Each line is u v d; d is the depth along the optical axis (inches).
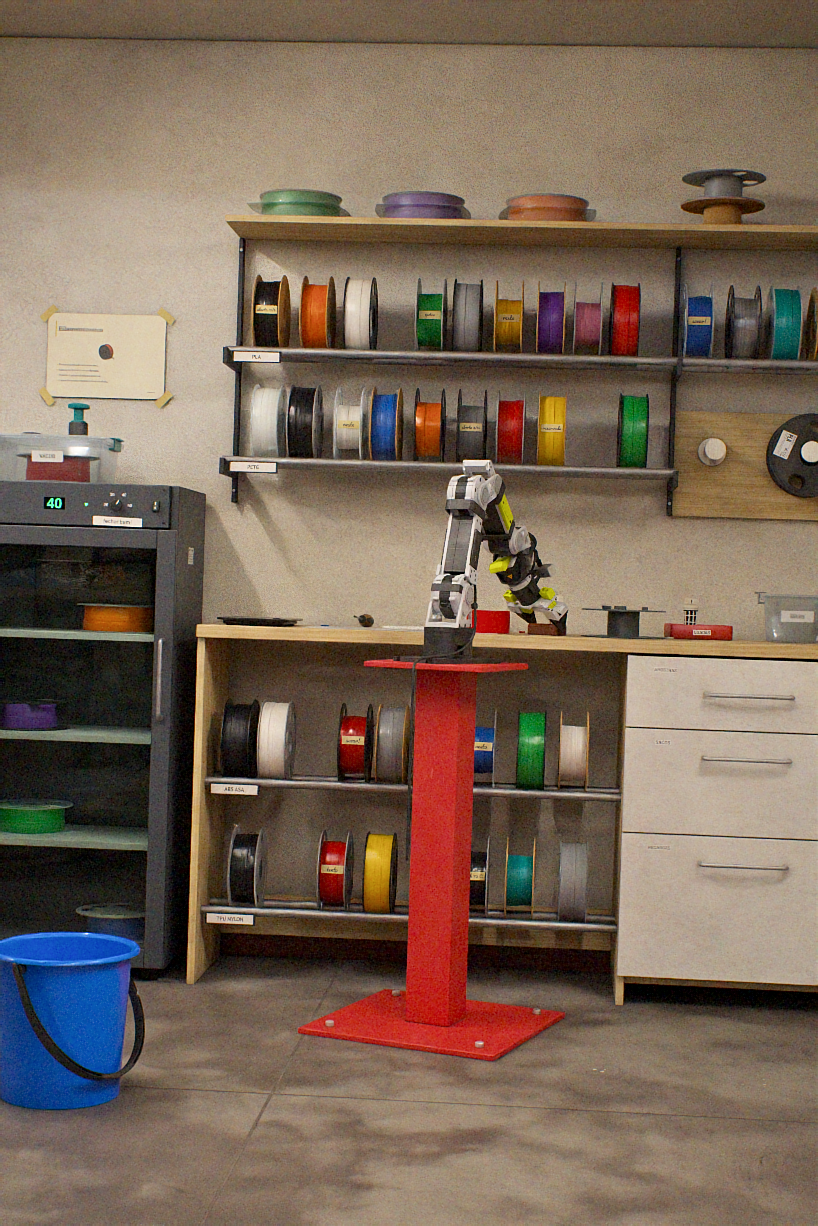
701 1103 135.69
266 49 182.69
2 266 184.81
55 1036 128.22
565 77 180.72
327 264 182.58
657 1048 151.60
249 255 183.10
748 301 173.20
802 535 179.78
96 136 183.97
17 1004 128.71
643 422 172.08
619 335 172.26
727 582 180.34
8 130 184.57
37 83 184.30
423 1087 137.39
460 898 155.87
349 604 182.92
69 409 184.56
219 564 183.75
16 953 135.22
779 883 165.01
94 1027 129.23
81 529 169.11
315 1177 115.84
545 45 180.87
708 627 173.95
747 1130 129.26
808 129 179.19
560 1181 116.69
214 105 183.12
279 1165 117.97
